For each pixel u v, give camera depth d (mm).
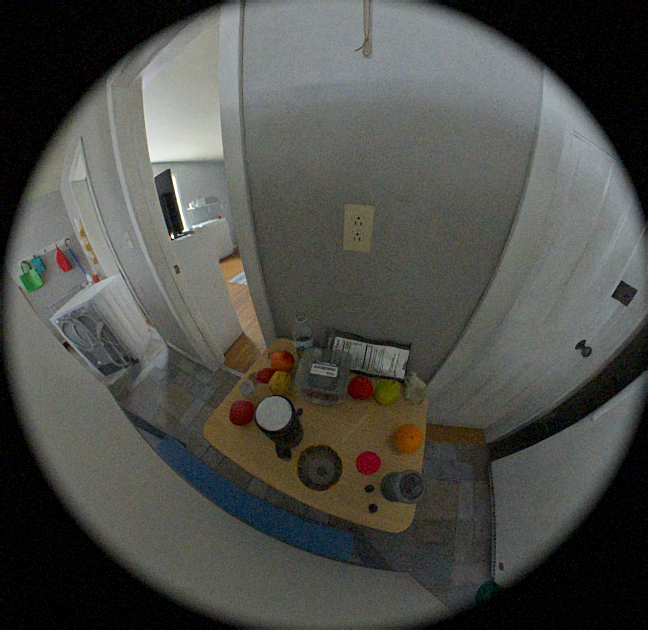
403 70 152
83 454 88
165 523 105
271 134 293
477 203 266
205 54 337
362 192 335
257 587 70
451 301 415
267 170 351
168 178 695
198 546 100
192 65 382
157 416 950
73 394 172
